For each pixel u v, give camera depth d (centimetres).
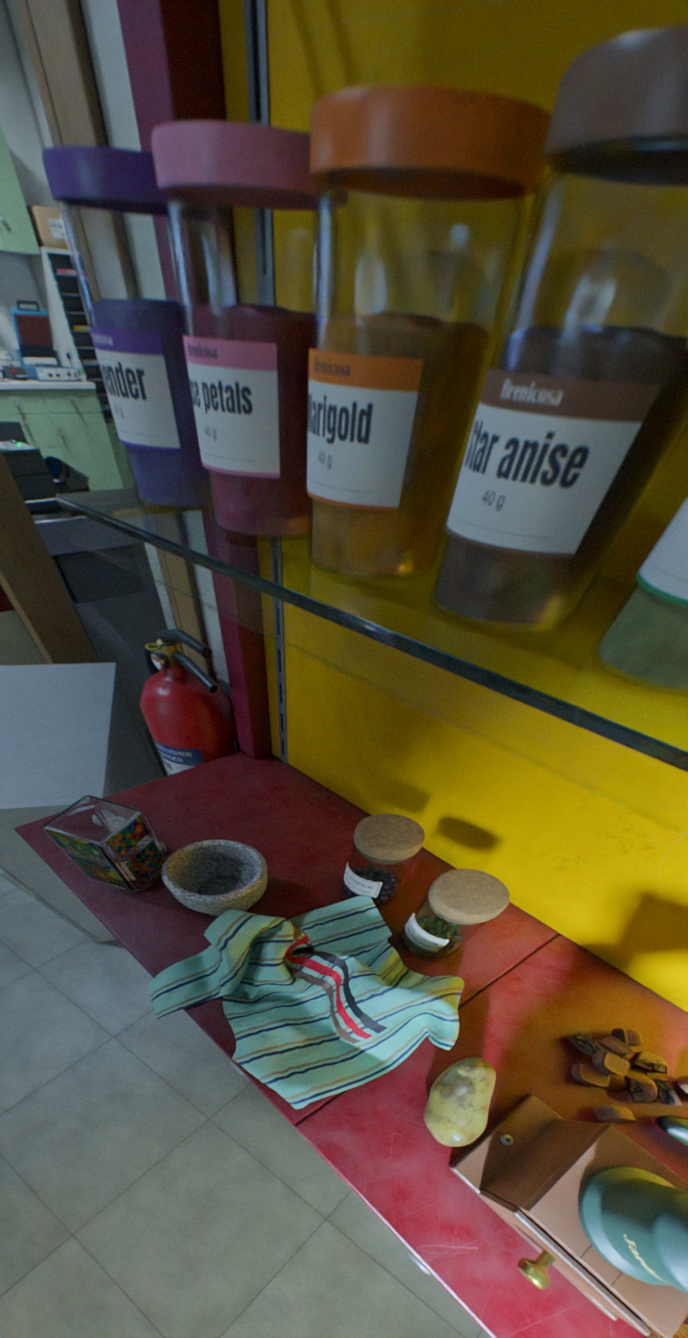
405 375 17.4
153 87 23.6
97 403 395.2
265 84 22.7
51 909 119.8
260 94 23.3
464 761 44.6
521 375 14.4
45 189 327.4
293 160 16.5
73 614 121.0
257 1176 109.0
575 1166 30.2
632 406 14.2
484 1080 36.2
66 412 389.3
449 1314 95.3
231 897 44.3
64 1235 100.6
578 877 44.6
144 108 24.4
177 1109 117.4
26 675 108.5
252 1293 96.0
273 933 40.6
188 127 16.0
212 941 38.9
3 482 94.0
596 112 10.6
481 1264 33.7
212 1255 99.5
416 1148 38.2
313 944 49.5
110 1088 119.8
